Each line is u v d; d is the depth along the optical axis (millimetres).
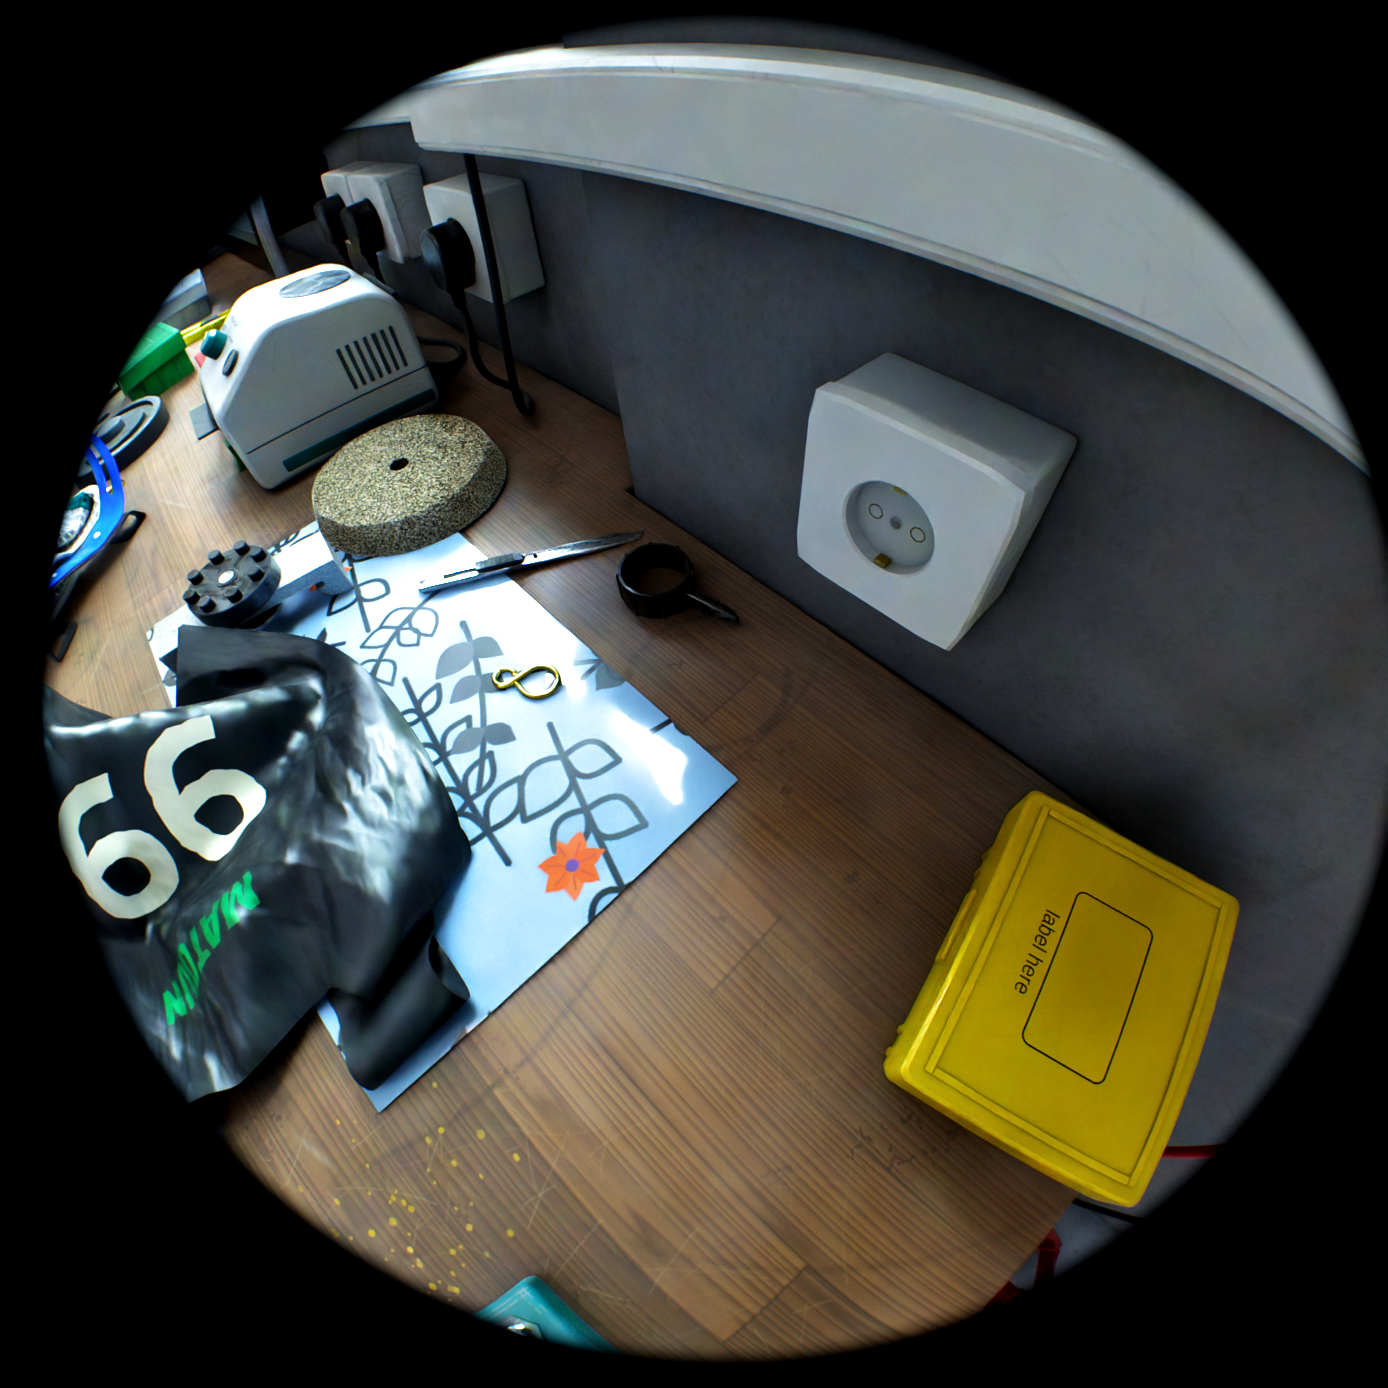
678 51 149
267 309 384
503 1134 219
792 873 277
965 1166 209
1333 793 185
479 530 413
